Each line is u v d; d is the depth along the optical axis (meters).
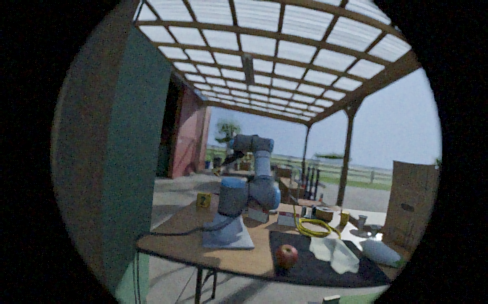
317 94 3.954
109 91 0.399
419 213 0.569
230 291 1.189
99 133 0.390
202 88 5.340
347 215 0.861
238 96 5.243
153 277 1.183
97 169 0.396
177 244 0.519
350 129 2.989
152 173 0.898
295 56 2.700
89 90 0.340
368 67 2.399
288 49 2.558
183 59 3.503
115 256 0.653
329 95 3.844
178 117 4.777
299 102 4.493
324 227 0.825
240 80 4.013
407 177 0.673
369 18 1.452
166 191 3.532
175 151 4.738
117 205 0.661
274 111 6.377
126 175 0.702
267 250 0.563
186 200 3.169
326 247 0.607
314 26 1.937
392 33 1.434
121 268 0.689
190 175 5.786
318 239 0.650
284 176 4.860
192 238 0.571
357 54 2.045
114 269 0.642
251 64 2.923
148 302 0.936
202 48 2.843
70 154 0.331
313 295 1.214
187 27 2.256
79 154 0.339
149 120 0.813
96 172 0.394
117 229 0.667
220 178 6.020
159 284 1.127
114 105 0.587
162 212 2.448
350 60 2.395
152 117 0.833
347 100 3.148
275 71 3.352
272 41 2.442
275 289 1.262
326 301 0.814
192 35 2.689
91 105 0.354
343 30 1.847
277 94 4.614
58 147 0.335
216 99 6.550
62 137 0.334
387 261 0.478
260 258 0.511
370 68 2.402
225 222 0.578
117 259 0.665
